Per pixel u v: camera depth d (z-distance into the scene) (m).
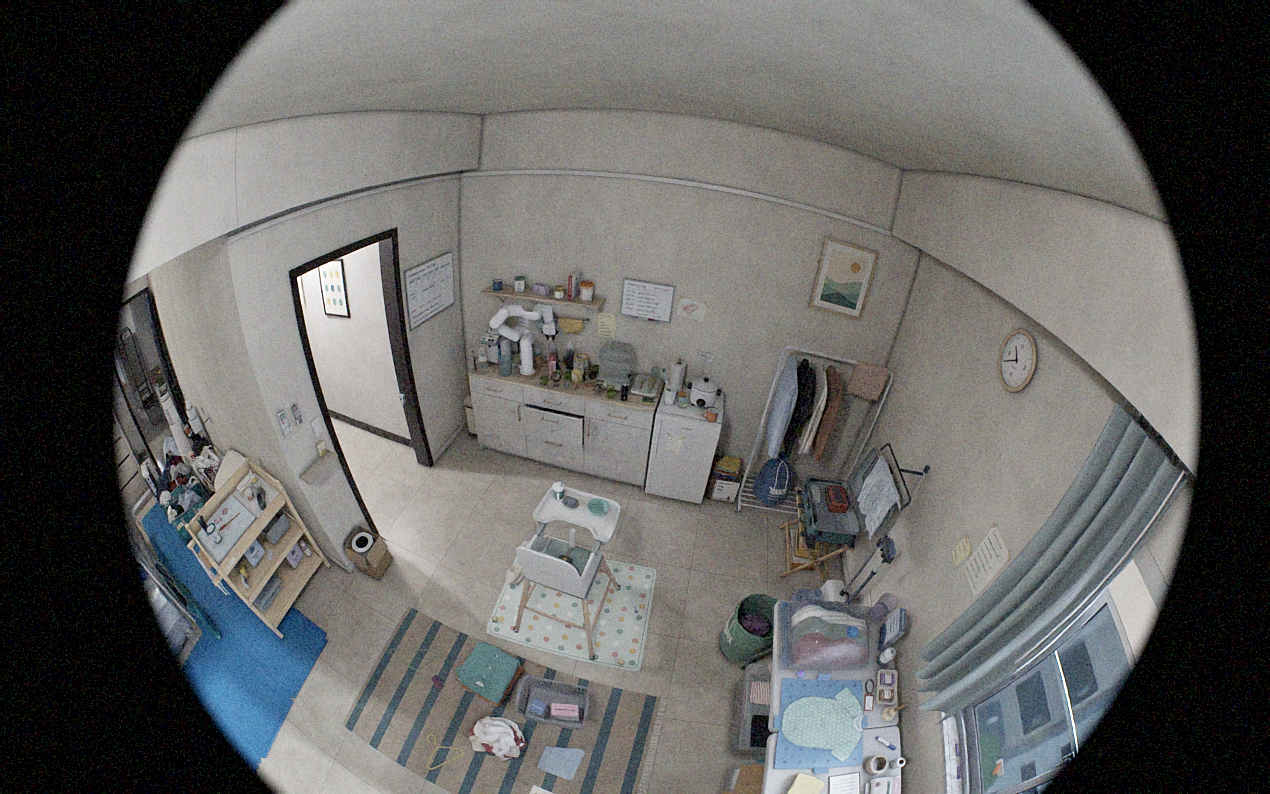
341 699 1.443
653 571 2.866
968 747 0.902
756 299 2.983
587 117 2.445
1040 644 0.759
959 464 1.773
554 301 3.064
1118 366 0.556
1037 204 0.894
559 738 1.705
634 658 2.253
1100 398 0.789
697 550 3.077
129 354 1.797
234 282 1.075
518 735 1.583
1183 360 0.289
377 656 1.814
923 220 1.953
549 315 3.060
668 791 1.486
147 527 1.374
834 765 1.111
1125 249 0.475
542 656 2.166
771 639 2.036
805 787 1.031
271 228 1.219
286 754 0.892
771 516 3.455
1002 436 1.429
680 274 2.992
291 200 1.171
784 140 2.318
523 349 3.162
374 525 2.584
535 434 3.358
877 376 2.754
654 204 2.743
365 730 1.342
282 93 0.593
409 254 2.514
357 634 1.886
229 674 1.062
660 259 2.957
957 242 1.570
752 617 2.297
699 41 0.804
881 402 2.869
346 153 1.404
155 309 1.747
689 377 3.429
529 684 1.927
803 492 2.983
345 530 2.233
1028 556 0.938
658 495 3.540
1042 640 0.690
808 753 1.183
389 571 2.398
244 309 1.188
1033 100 0.359
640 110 2.373
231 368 1.404
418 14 0.465
